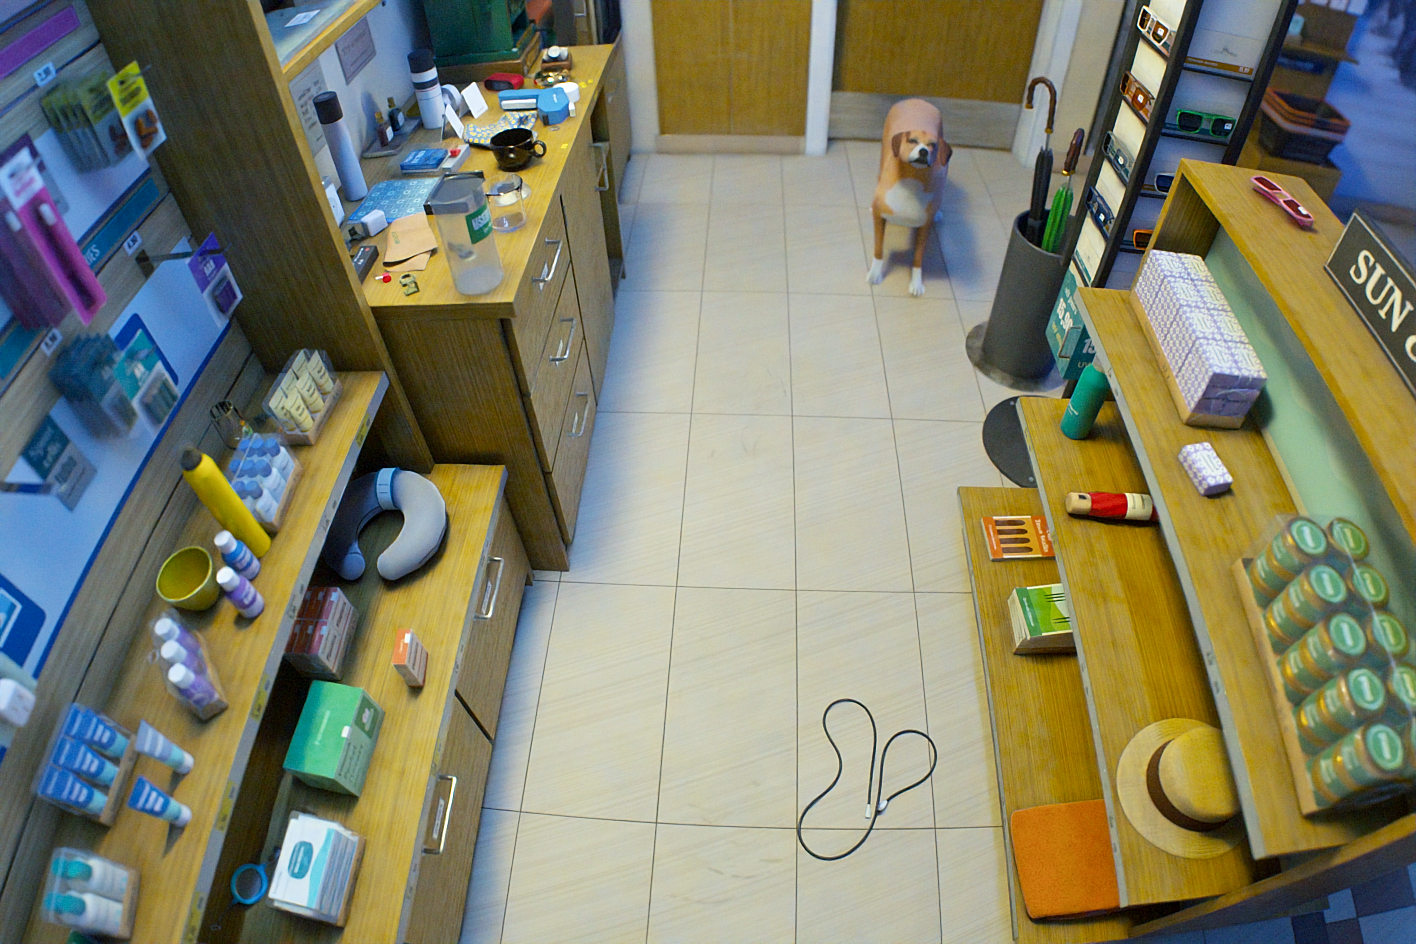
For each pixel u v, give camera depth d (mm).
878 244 2674
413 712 1323
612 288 2660
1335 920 1341
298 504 1228
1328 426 1000
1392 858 778
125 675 1025
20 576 841
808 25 2927
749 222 3066
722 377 2496
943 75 3194
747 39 2997
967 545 1885
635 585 2023
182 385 1187
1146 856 1054
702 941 1466
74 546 945
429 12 1866
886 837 1588
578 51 2128
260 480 1181
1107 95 3013
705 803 1658
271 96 981
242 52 923
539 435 1662
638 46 3057
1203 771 1041
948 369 2495
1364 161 2996
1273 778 816
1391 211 3162
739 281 2815
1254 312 1191
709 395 2447
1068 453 1580
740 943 1461
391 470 1571
